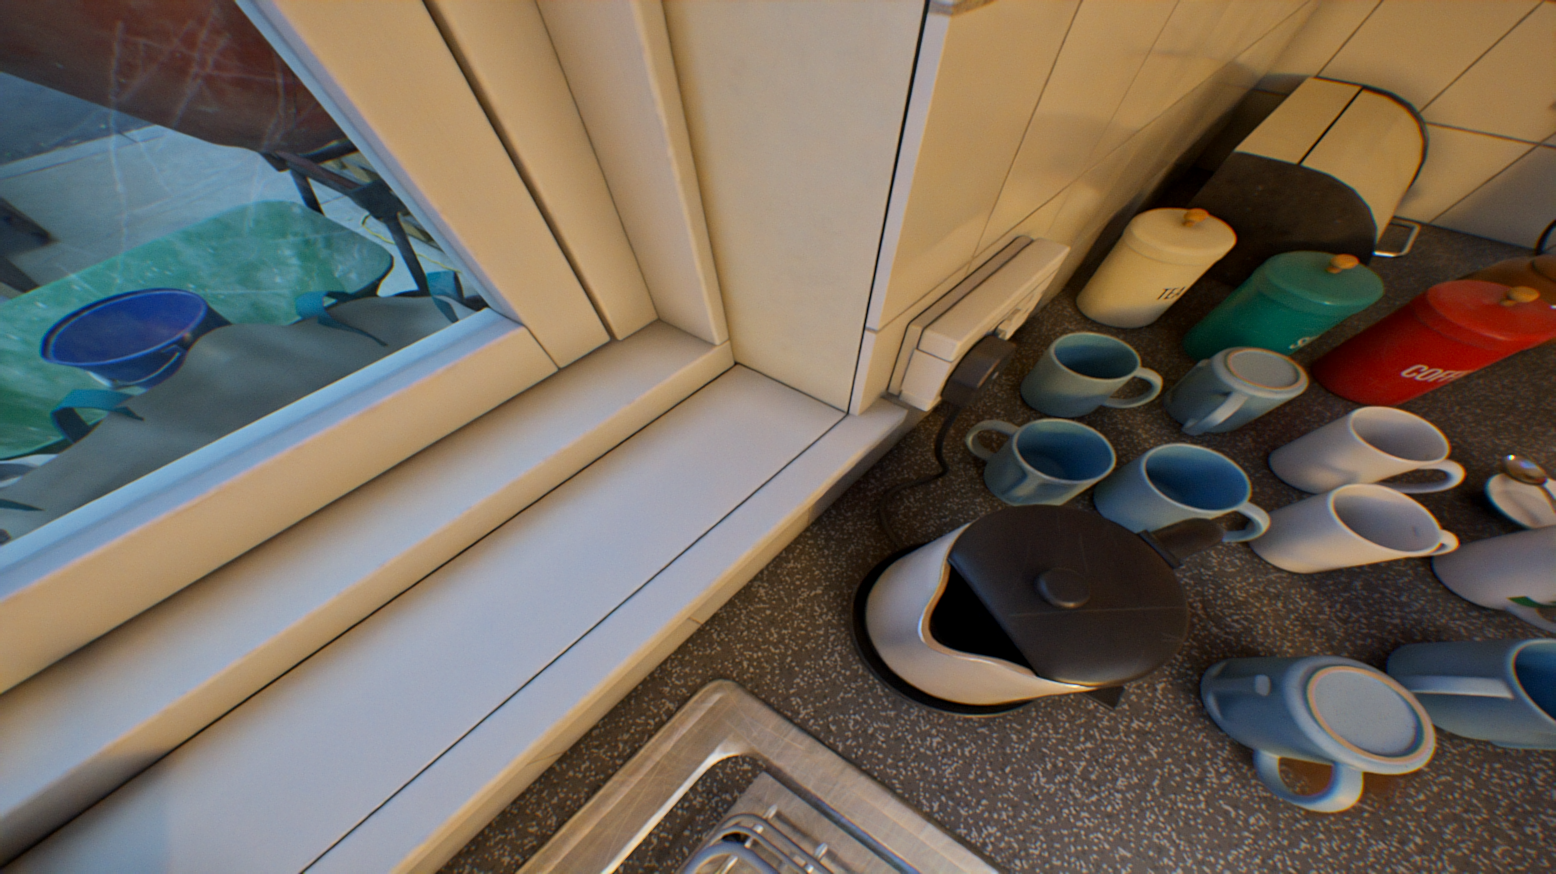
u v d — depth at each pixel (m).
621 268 0.317
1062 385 0.534
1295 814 0.374
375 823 0.226
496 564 0.296
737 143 0.218
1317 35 0.722
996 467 0.499
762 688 0.423
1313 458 0.500
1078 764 0.392
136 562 0.230
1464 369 0.524
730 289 0.315
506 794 0.352
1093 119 0.298
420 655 0.267
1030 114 0.226
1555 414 0.592
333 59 0.171
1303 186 0.596
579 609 0.281
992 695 0.314
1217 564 0.486
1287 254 0.545
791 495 0.323
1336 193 0.585
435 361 0.281
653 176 0.244
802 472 0.333
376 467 0.288
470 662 0.265
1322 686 0.348
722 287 0.318
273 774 0.237
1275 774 0.375
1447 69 0.685
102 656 0.239
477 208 0.235
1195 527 0.293
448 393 0.290
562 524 0.311
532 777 0.374
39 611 0.215
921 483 0.538
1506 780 0.386
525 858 0.359
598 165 0.261
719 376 0.387
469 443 0.310
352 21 0.168
